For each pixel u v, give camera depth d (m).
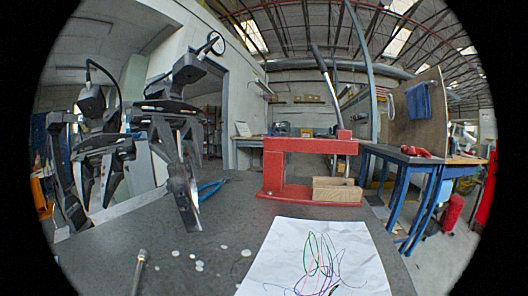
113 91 1.555
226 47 1.820
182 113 0.222
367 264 0.116
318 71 6.330
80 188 0.058
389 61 4.600
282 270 0.143
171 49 1.033
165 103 0.173
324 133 6.602
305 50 6.329
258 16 4.221
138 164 1.105
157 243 0.157
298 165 3.927
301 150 0.363
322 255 0.162
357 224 0.221
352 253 0.149
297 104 6.996
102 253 0.063
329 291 0.093
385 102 5.091
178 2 0.697
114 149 0.124
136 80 1.131
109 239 0.103
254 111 3.177
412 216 0.885
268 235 0.225
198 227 0.111
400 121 0.849
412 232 0.437
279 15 4.112
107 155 0.106
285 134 3.457
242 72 2.449
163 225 0.211
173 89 0.181
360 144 1.191
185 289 0.091
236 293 0.102
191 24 1.038
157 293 0.065
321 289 0.100
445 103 0.249
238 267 0.148
